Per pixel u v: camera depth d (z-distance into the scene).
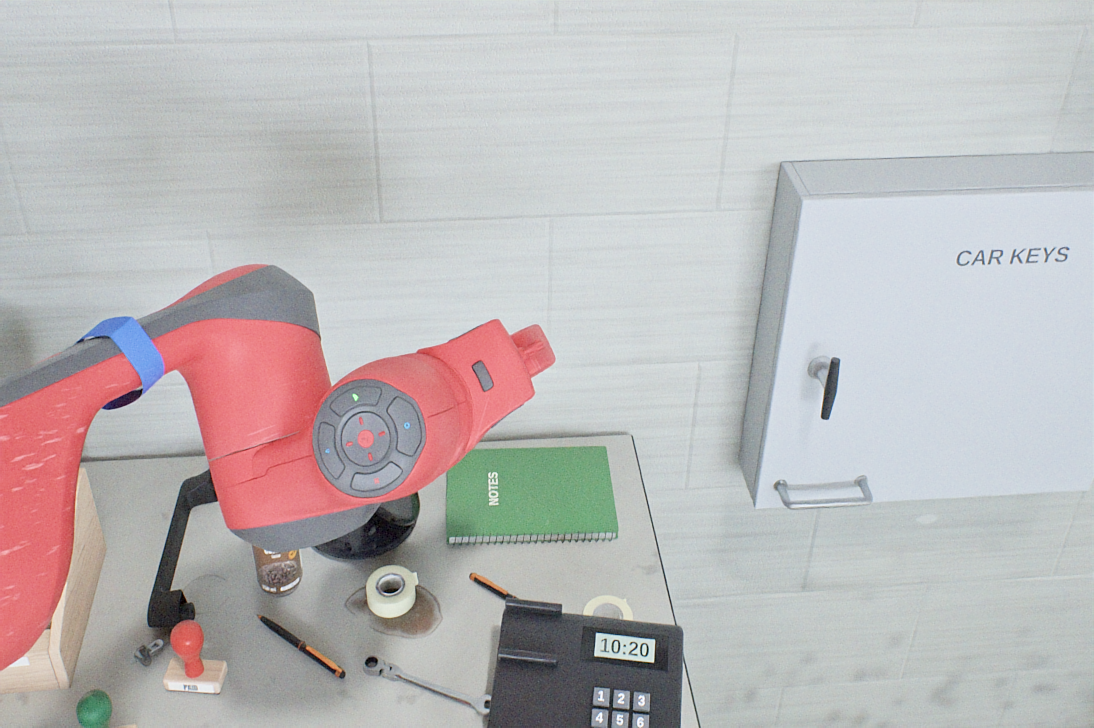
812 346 1.304
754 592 1.657
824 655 1.748
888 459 1.411
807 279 1.253
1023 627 1.756
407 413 0.684
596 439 1.449
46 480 0.590
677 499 1.542
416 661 1.162
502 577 1.257
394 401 0.682
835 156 1.279
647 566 1.273
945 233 1.237
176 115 1.182
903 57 1.221
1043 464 1.440
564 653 1.092
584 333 1.379
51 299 1.285
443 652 1.172
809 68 1.218
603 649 1.092
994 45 1.223
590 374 1.414
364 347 1.361
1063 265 1.275
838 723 1.844
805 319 1.283
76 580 1.165
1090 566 1.694
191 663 1.110
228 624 1.197
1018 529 1.636
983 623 1.742
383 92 1.188
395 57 1.169
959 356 1.332
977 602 1.715
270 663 1.157
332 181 1.239
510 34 1.168
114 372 0.648
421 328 1.353
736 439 1.493
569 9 1.159
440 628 1.197
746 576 1.637
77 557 1.173
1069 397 1.383
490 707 1.064
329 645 1.177
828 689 1.795
